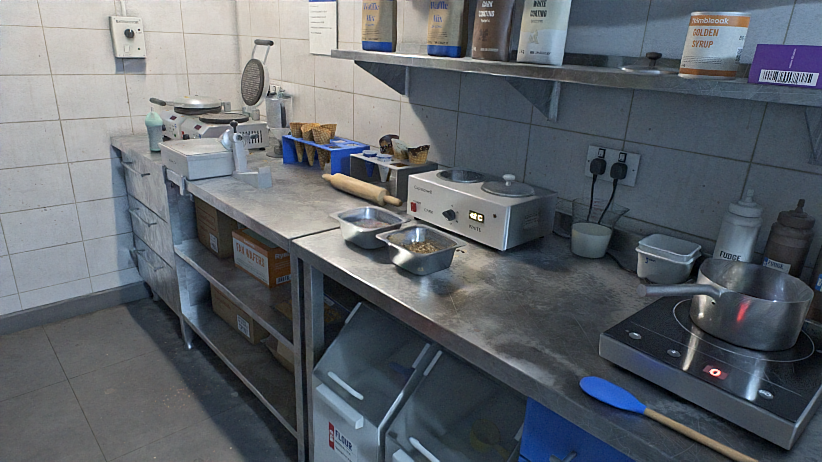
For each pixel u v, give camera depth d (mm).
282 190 1819
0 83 2228
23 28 2227
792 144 1113
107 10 2411
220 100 2667
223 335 2216
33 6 2229
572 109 1472
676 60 1229
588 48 1401
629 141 1371
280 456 1861
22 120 2315
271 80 2675
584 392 832
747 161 1181
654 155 1331
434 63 1431
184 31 2658
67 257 2593
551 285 1199
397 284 1166
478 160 1765
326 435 1490
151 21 2545
